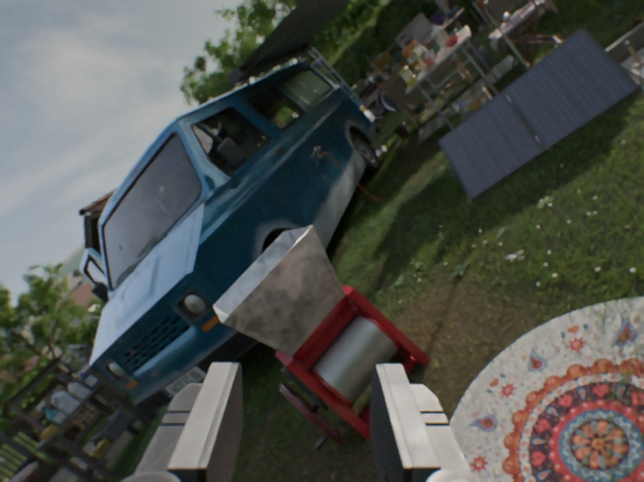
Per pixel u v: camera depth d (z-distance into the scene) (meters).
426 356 1.845
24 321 30.587
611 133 2.141
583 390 1.202
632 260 1.426
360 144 6.111
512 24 3.767
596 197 1.837
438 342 1.896
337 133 5.422
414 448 0.078
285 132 4.454
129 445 4.587
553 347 1.392
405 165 5.001
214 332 2.890
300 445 2.098
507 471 1.187
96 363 3.525
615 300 1.349
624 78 2.310
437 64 3.743
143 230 9.375
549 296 1.594
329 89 6.432
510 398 1.365
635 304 1.288
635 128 2.016
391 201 4.258
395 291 2.625
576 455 1.084
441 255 2.528
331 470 1.773
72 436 7.473
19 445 7.281
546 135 2.532
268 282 1.585
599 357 1.242
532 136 2.585
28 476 5.671
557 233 1.849
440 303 2.131
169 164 3.748
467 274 2.148
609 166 1.939
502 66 5.115
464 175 2.849
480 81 5.409
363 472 1.622
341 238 4.644
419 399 0.099
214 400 0.090
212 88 28.231
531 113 2.615
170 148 3.662
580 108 2.431
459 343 1.781
